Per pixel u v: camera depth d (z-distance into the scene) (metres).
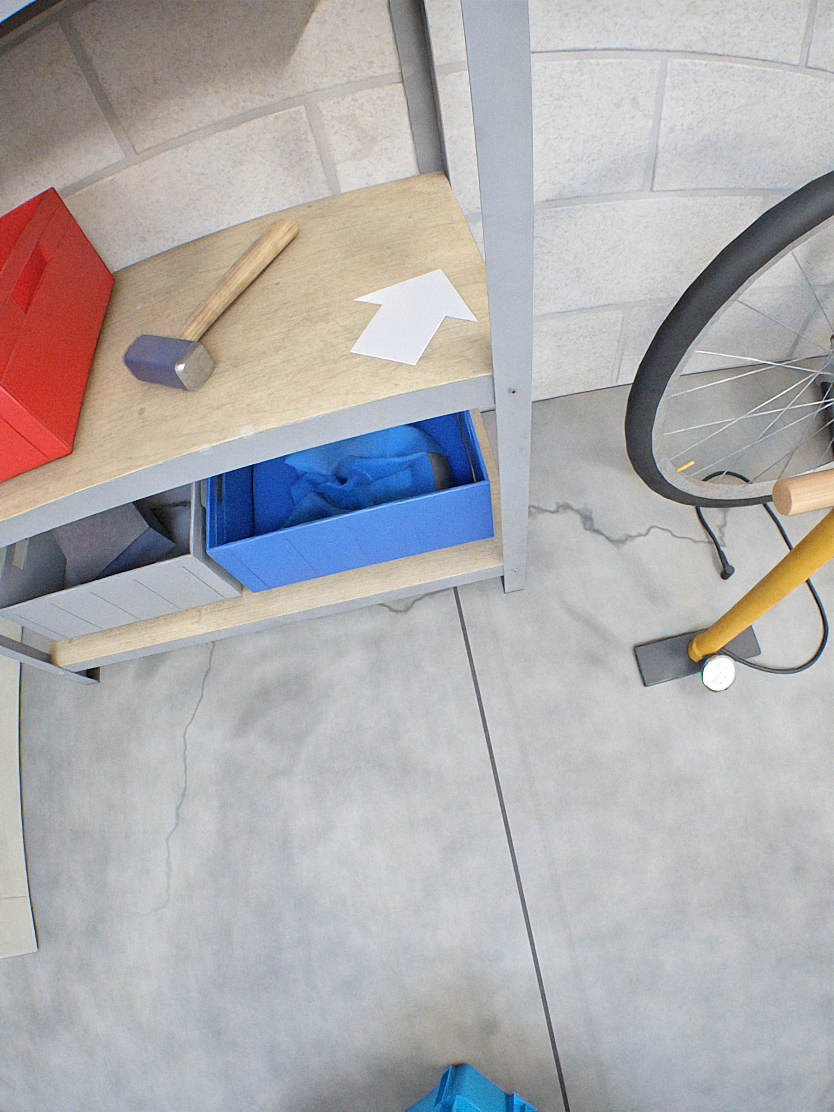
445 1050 0.678
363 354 0.483
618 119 0.564
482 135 0.259
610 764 0.823
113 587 0.744
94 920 0.798
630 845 0.772
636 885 0.747
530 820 0.806
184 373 0.466
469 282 0.507
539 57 0.480
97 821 0.871
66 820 0.876
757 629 0.872
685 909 0.722
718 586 0.910
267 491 0.931
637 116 0.560
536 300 0.852
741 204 0.699
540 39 0.456
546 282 0.819
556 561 0.963
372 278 0.527
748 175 0.646
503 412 0.504
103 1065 0.681
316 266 0.549
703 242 0.769
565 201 0.683
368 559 0.836
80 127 0.429
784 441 1.004
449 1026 0.694
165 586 0.778
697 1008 0.656
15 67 0.320
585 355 0.995
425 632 0.942
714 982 0.669
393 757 0.868
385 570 0.862
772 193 0.678
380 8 0.401
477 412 0.958
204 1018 0.721
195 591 0.814
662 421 0.613
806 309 0.933
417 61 0.466
